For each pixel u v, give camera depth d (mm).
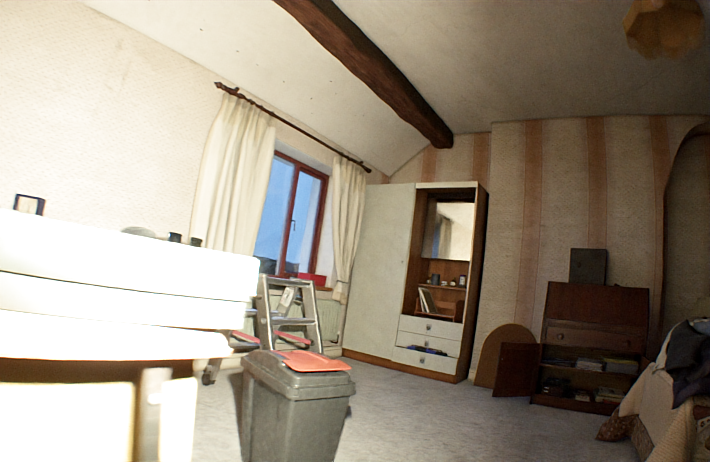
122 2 1799
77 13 1663
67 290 266
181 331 347
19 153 1526
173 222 2336
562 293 2719
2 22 1322
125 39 1939
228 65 2511
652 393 1409
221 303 376
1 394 225
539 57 2456
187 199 2414
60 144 1708
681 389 948
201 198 2382
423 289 3777
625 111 2814
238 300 387
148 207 2185
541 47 2337
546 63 2504
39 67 1548
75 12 1651
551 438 1859
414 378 3246
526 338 3094
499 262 3416
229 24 2249
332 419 1197
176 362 373
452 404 2516
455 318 3384
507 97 3136
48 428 256
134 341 301
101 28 1802
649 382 1516
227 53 2427
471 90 3154
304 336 3274
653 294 2536
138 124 2086
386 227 3831
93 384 297
